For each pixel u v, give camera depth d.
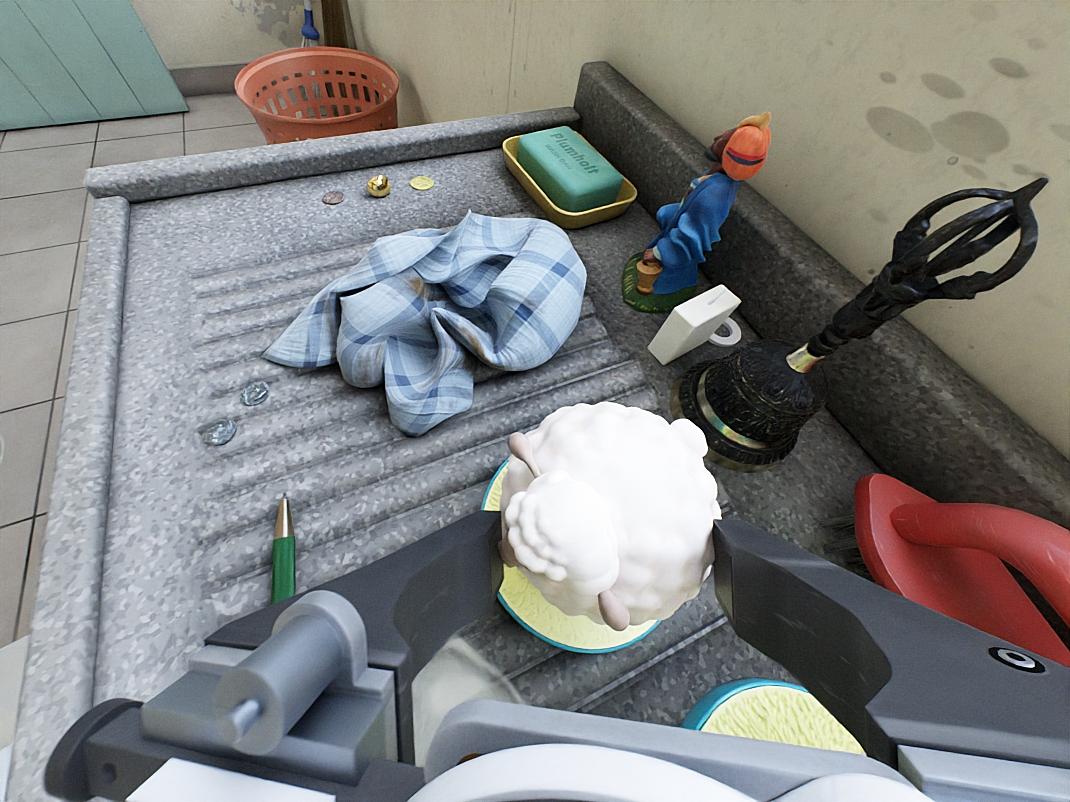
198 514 0.202
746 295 0.292
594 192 0.328
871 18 0.208
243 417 0.232
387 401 0.225
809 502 0.230
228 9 1.543
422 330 0.244
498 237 0.278
